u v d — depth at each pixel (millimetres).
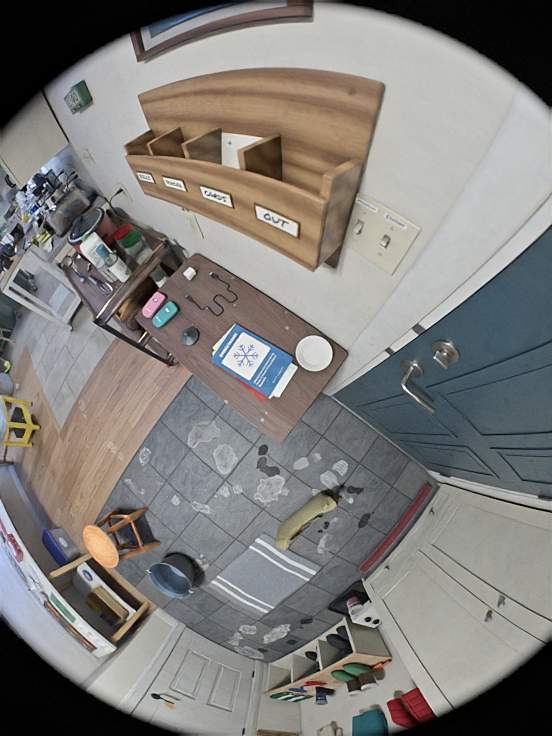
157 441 1429
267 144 207
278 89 130
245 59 86
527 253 141
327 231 267
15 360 1580
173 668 504
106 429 1439
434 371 489
